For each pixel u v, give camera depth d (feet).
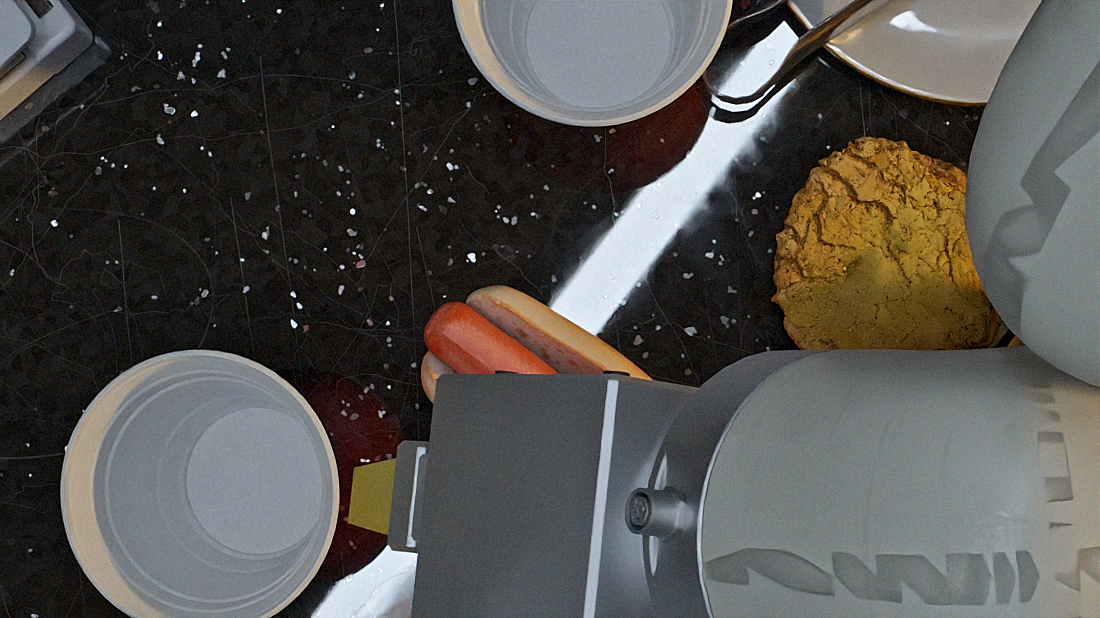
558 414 1.822
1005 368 1.575
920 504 1.528
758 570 1.630
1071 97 1.376
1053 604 1.510
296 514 2.648
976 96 2.681
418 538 1.949
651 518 1.678
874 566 1.548
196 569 2.500
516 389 1.867
